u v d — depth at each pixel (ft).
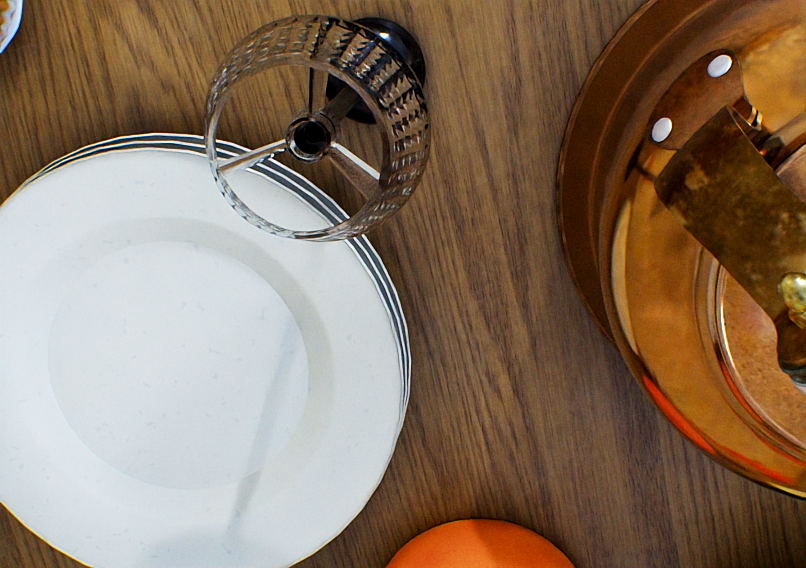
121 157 1.451
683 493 1.611
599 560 1.657
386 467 1.535
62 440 1.603
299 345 1.544
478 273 1.544
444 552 1.570
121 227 1.500
